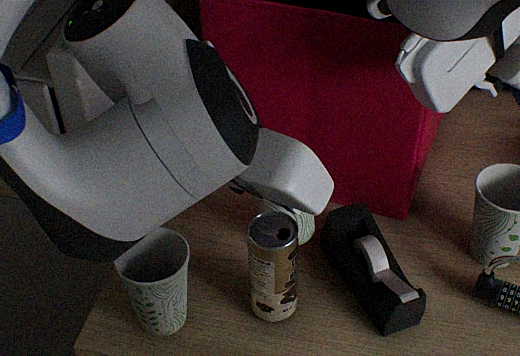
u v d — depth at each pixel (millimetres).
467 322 802
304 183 658
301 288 843
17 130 455
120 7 520
